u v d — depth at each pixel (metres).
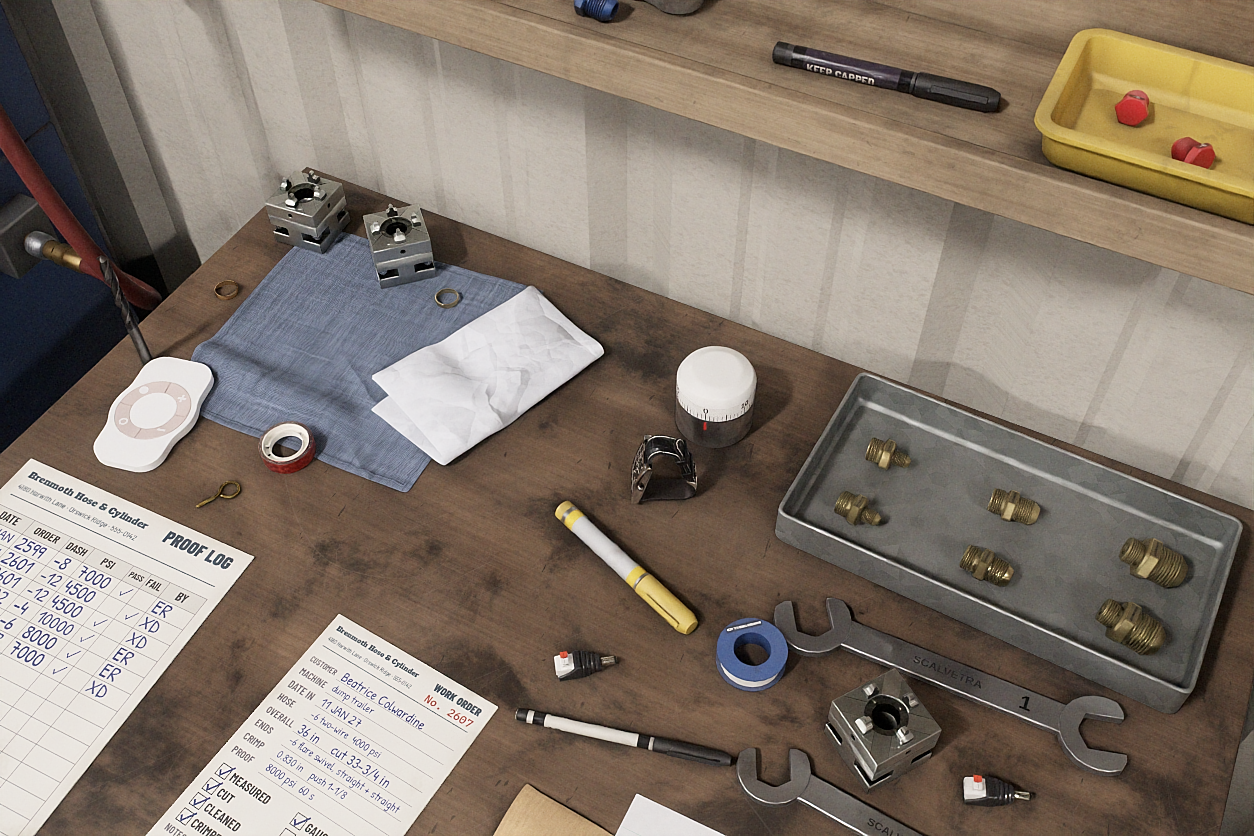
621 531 0.942
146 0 1.175
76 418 1.015
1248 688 0.857
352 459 0.986
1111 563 0.918
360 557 0.928
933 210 0.912
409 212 1.105
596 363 1.051
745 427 0.987
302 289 1.108
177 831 0.794
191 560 0.925
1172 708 0.835
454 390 1.009
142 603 0.902
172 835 0.793
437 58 1.049
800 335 1.072
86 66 1.307
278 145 1.236
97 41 1.289
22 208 1.241
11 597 0.906
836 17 0.782
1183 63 0.706
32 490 0.967
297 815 0.801
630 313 1.088
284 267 1.126
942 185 0.692
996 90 0.733
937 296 0.973
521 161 1.091
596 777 0.818
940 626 0.888
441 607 0.900
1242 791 1.228
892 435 0.996
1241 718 0.842
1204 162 0.672
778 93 0.706
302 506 0.958
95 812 0.804
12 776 0.818
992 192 0.680
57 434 1.004
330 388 1.033
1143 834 0.792
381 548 0.933
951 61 0.752
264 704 0.851
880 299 0.998
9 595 0.907
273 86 1.175
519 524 0.946
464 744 0.831
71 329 1.391
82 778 0.819
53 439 1.001
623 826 0.796
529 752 0.829
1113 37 0.716
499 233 1.168
